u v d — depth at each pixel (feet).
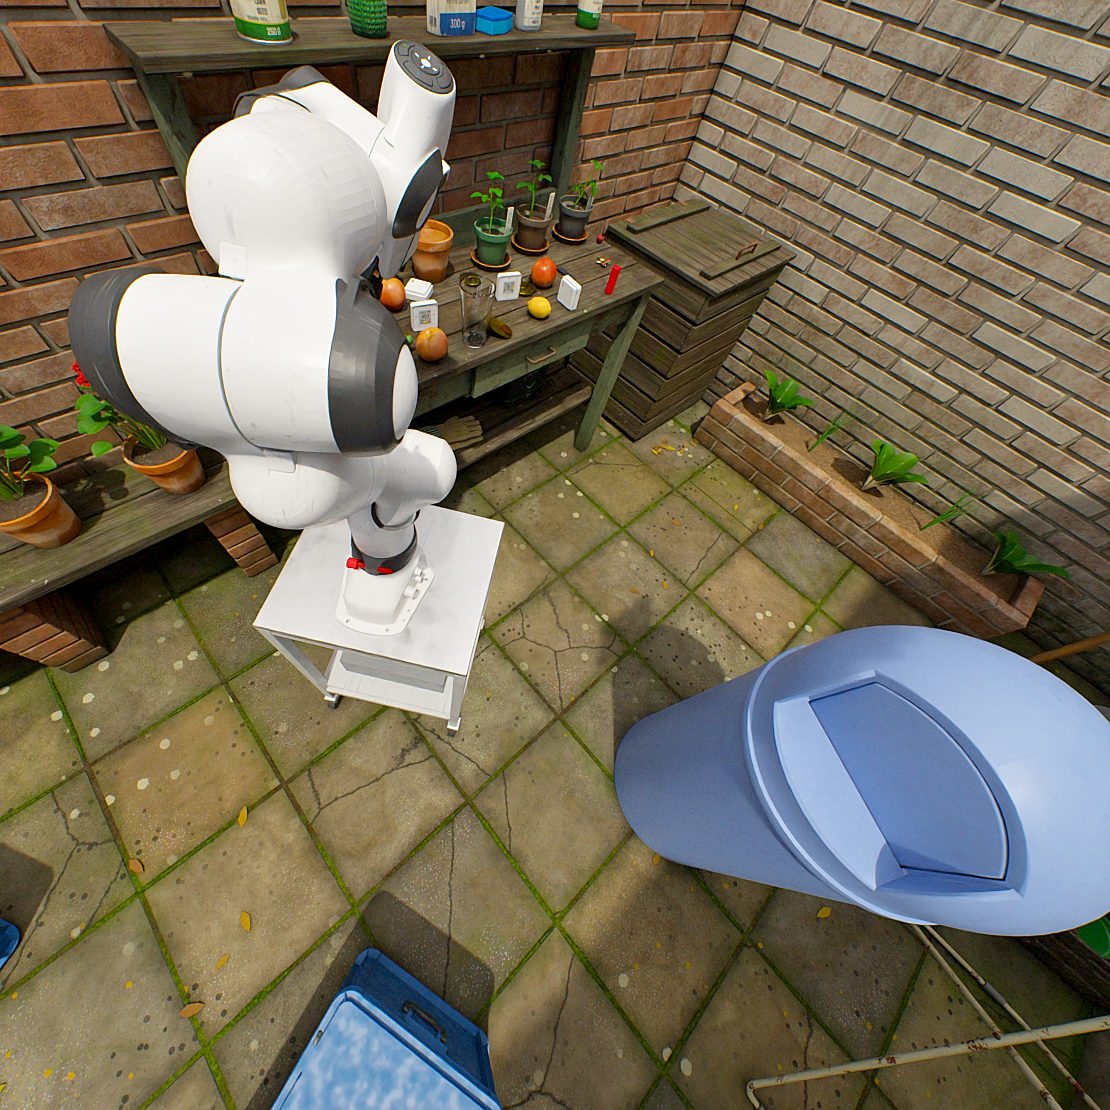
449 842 4.275
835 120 5.113
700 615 5.888
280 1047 3.465
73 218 2.945
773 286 6.421
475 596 3.029
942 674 2.030
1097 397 4.744
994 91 4.241
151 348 0.868
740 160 5.970
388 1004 3.166
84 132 2.730
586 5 3.667
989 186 4.551
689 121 5.934
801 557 6.599
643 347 6.277
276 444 1.029
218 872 3.953
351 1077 2.730
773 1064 3.760
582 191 4.719
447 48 3.116
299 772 4.422
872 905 2.297
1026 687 1.926
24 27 2.346
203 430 0.996
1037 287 4.659
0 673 4.539
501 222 4.432
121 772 4.240
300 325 0.893
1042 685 1.944
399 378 0.977
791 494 6.856
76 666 4.554
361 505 1.513
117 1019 3.436
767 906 4.325
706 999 3.915
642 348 6.298
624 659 5.443
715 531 6.647
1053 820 1.700
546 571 5.939
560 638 5.478
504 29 3.345
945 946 4.290
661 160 6.104
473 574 3.113
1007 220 4.582
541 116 4.563
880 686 2.170
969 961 4.300
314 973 3.700
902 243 5.241
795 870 2.569
